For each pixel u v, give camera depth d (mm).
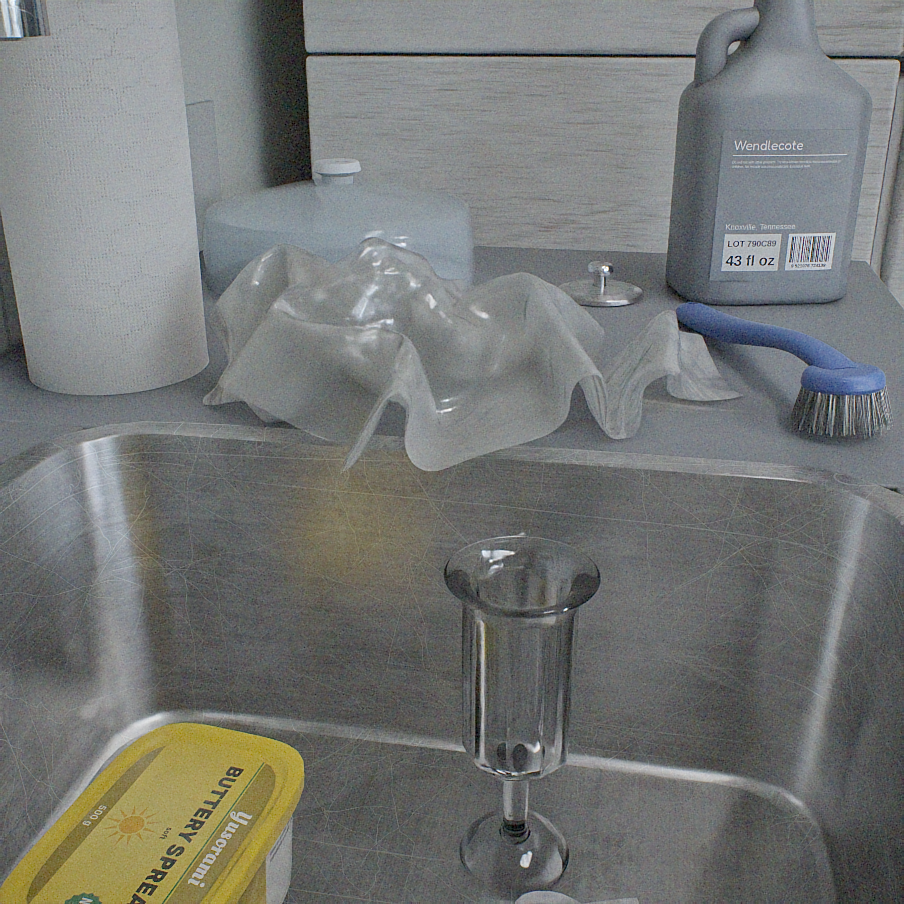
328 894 484
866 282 861
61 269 585
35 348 616
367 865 501
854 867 458
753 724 543
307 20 1005
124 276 592
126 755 477
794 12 737
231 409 592
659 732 557
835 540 496
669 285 853
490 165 1025
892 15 910
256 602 579
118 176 573
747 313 774
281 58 1181
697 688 544
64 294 590
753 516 509
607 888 487
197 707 607
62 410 592
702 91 754
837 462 521
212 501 563
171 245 608
